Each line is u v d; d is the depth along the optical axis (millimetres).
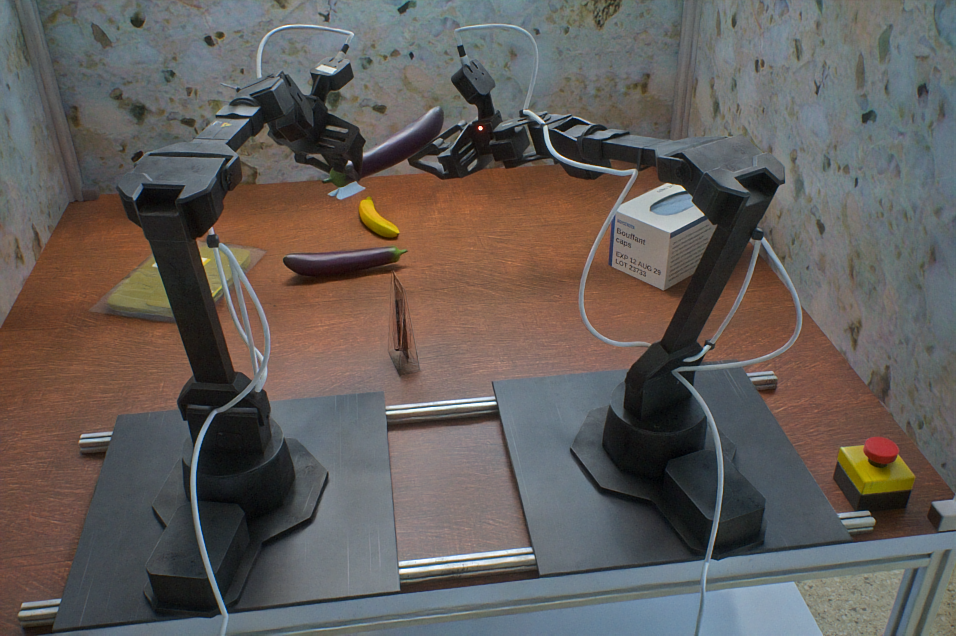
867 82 1341
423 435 1327
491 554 1108
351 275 1716
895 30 1261
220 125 1078
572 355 1490
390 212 1936
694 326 1103
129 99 1929
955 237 1169
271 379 1446
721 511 1080
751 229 995
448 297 1646
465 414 1355
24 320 1600
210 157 985
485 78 1241
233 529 1066
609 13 1967
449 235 1845
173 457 1254
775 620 1635
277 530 1125
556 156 1116
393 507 1169
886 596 1968
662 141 1066
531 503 1171
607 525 1138
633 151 1067
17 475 1267
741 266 1726
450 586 1094
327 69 1301
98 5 1825
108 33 1855
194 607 1028
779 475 1209
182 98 1943
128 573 1083
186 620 1061
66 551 1149
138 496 1191
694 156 964
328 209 1952
